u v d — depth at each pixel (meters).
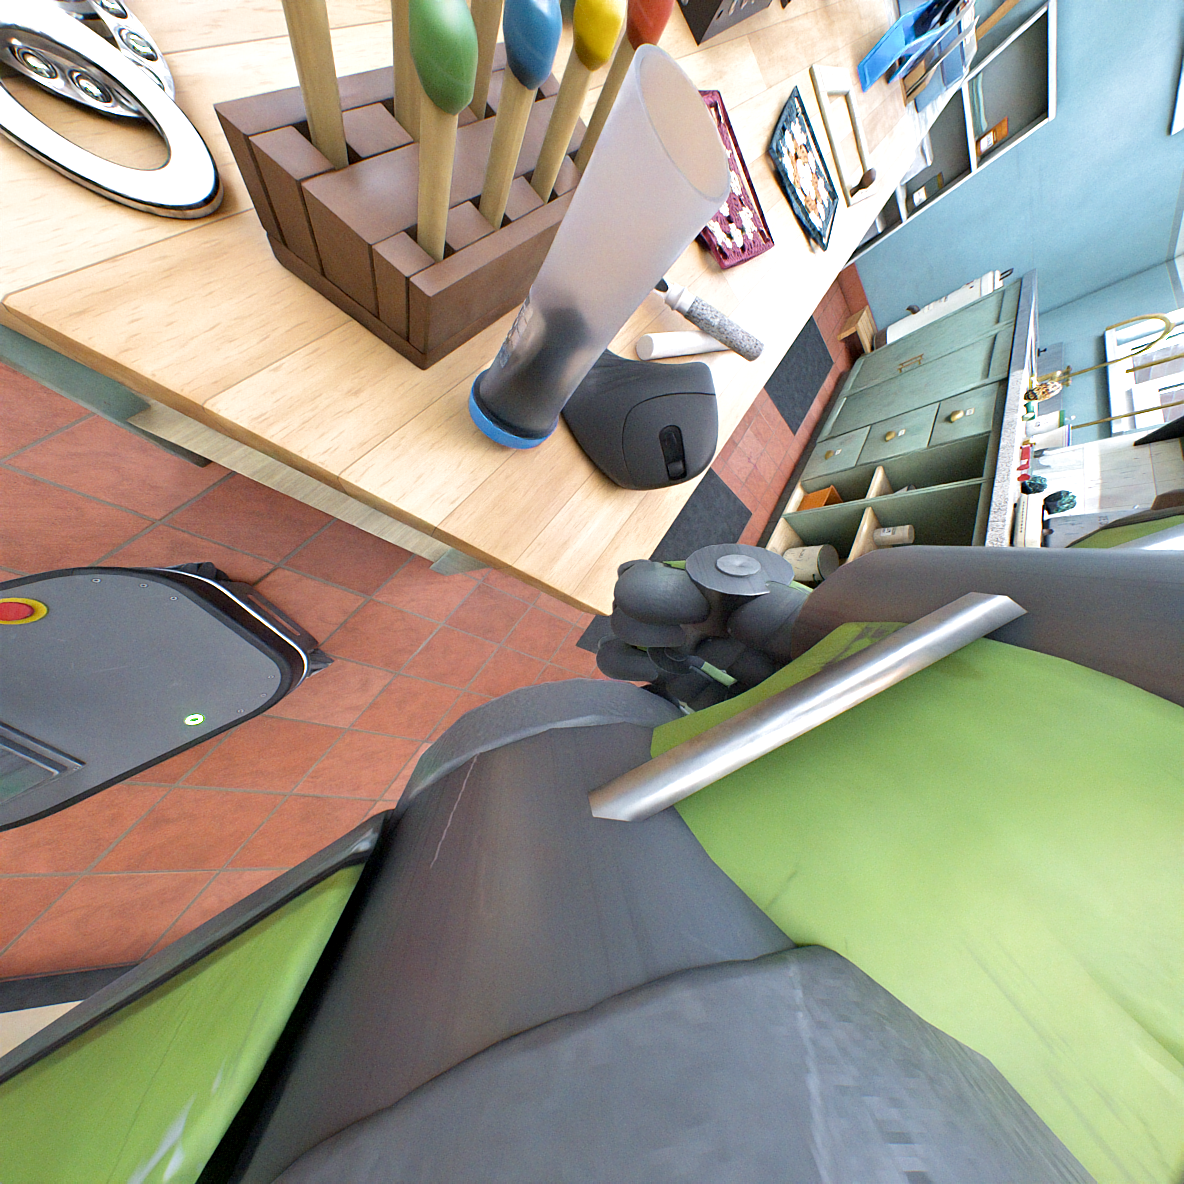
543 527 0.164
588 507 0.179
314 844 0.741
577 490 0.175
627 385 0.147
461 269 0.102
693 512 1.484
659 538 0.212
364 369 0.121
